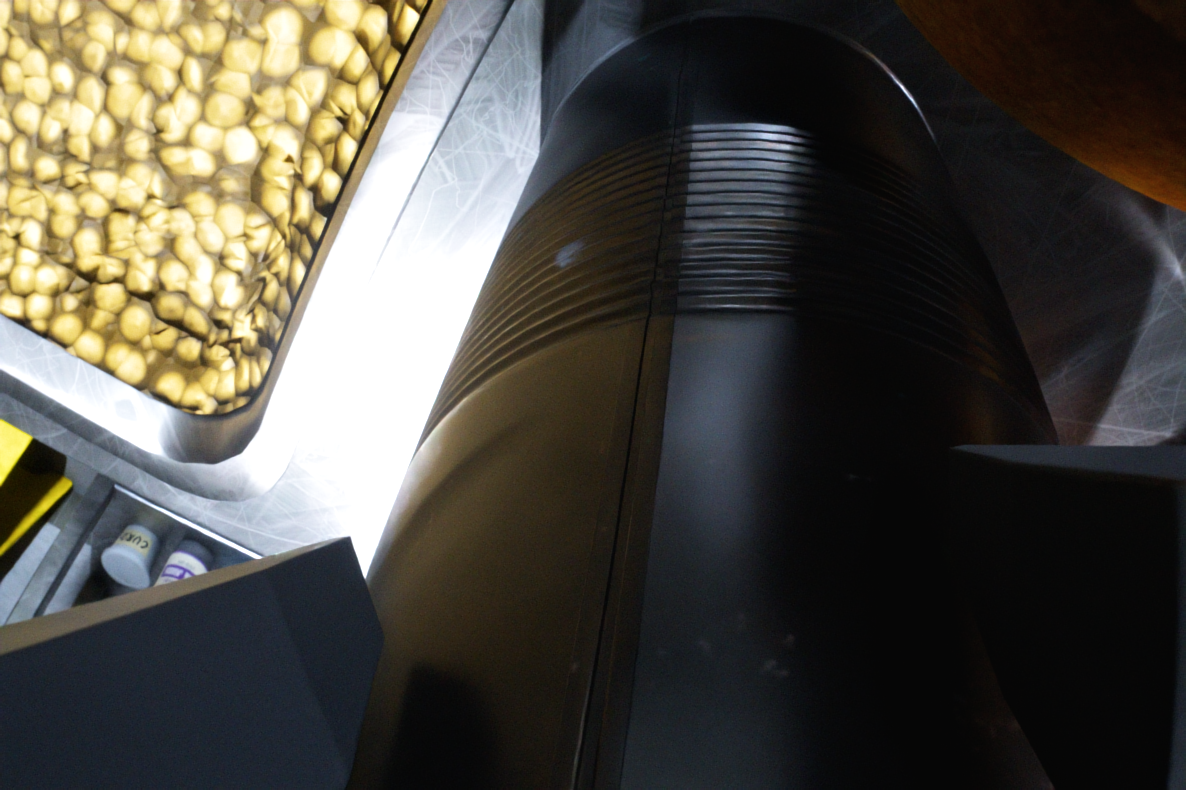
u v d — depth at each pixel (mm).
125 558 1383
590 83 192
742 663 64
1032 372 122
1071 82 84
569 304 111
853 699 62
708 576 71
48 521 1646
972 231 147
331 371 276
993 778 58
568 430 90
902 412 87
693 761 58
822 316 98
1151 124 81
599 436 87
